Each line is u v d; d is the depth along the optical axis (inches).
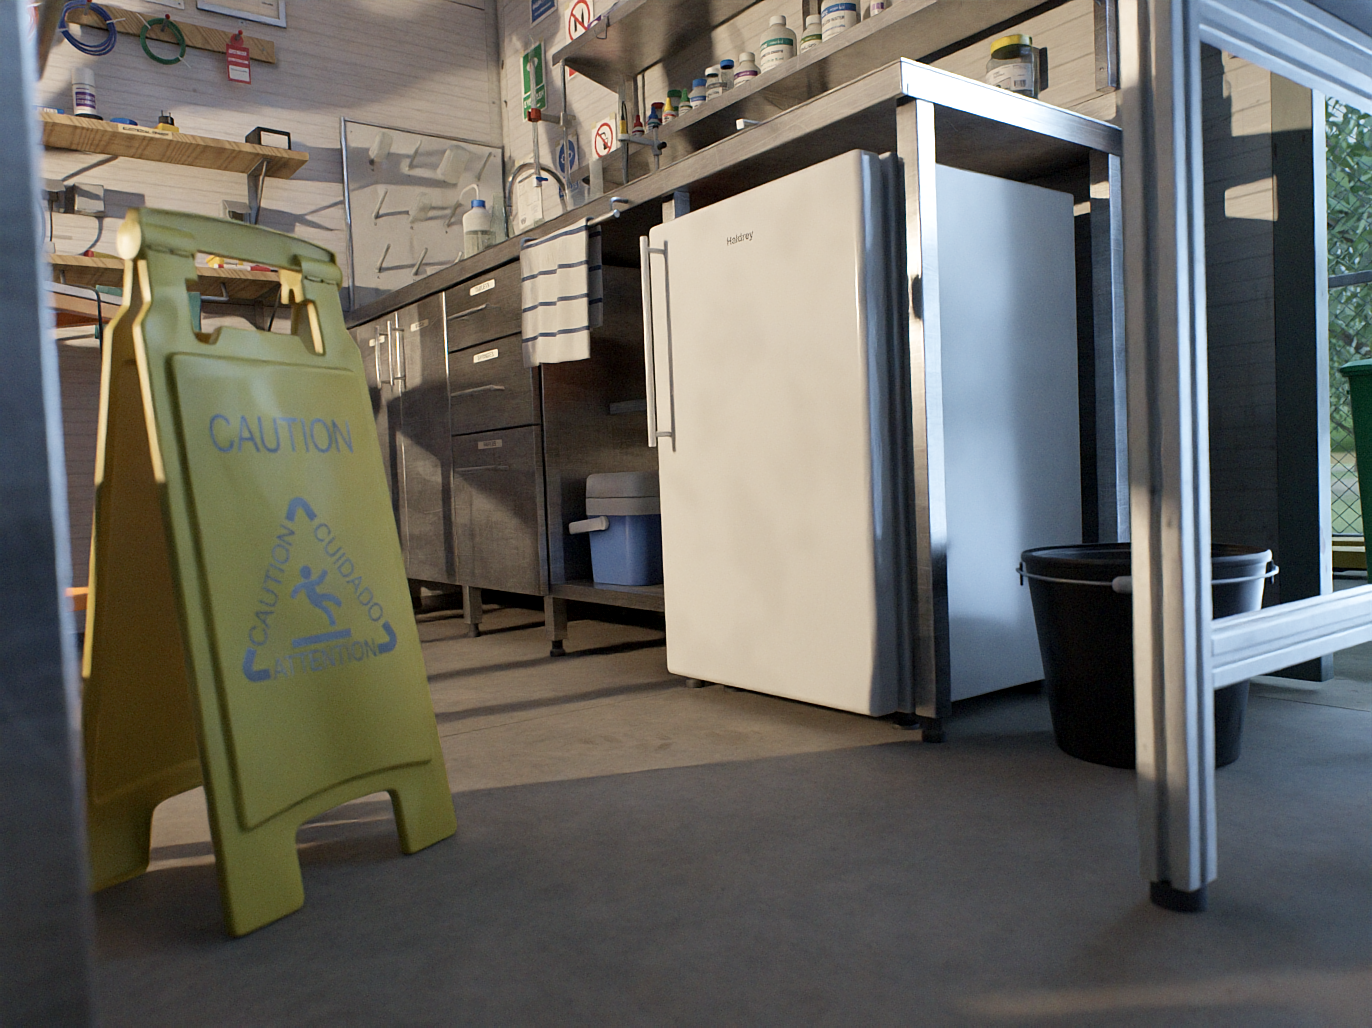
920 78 52.67
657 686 72.33
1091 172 64.39
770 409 58.91
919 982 29.05
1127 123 32.63
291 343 40.36
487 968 30.98
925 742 54.56
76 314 75.01
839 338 54.24
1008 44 59.55
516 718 64.18
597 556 84.12
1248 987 28.04
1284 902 33.26
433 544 102.89
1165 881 33.40
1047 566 49.57
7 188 13.27
